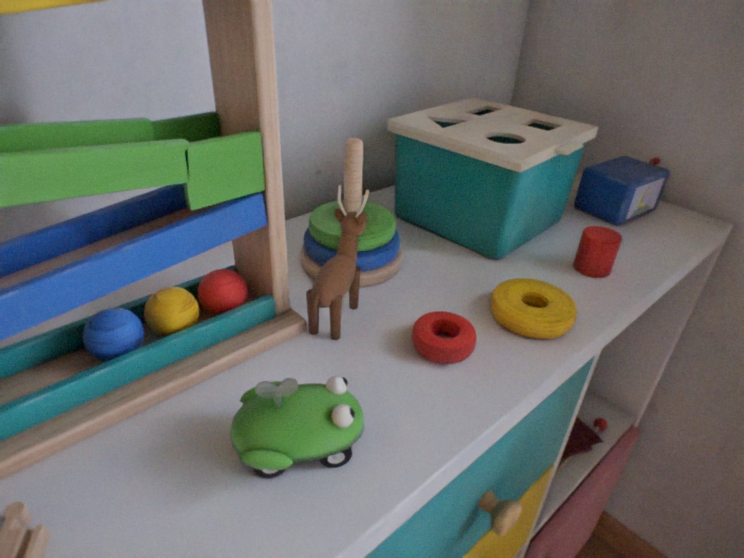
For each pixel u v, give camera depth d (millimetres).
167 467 331
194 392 388
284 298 443
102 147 295
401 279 534
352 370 415
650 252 605
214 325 404
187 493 316
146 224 391
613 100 773
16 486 316
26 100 425
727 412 805
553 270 561
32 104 429
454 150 542
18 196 275
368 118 691
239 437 312
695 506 903
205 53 508
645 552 1010
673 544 965
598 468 796
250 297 472
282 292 439
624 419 859
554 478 755
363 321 471
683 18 672
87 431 344
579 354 445
